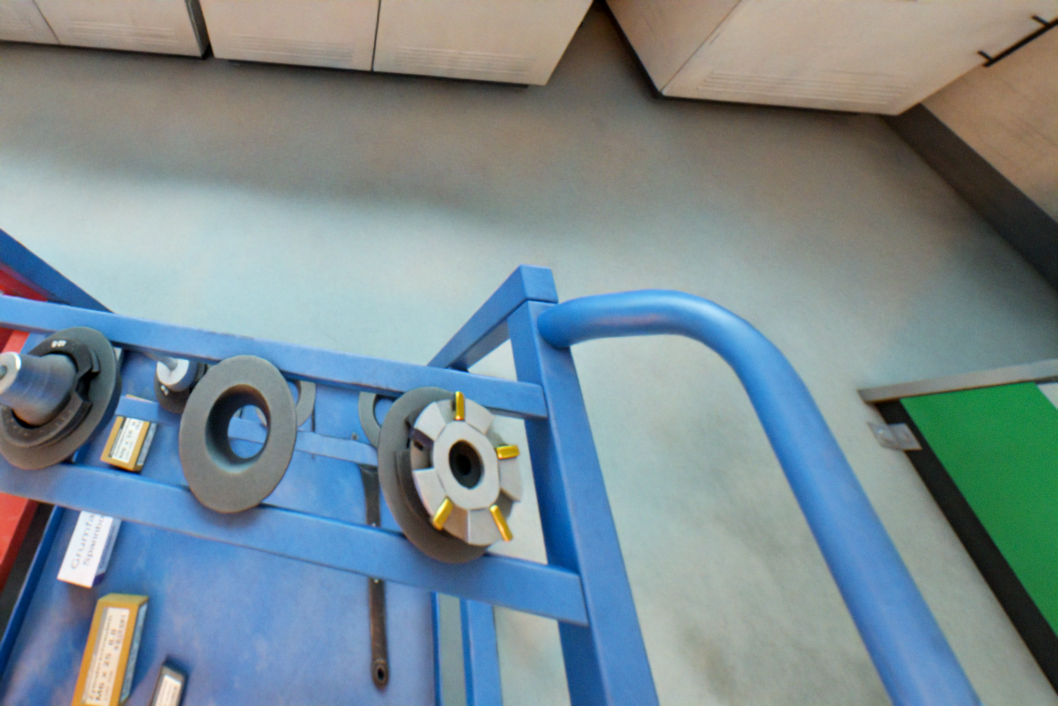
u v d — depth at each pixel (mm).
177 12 1509
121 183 1389
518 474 227
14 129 1560
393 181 1367
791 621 741
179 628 648
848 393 959
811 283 1121
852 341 1028
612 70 1689
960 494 804
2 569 676
